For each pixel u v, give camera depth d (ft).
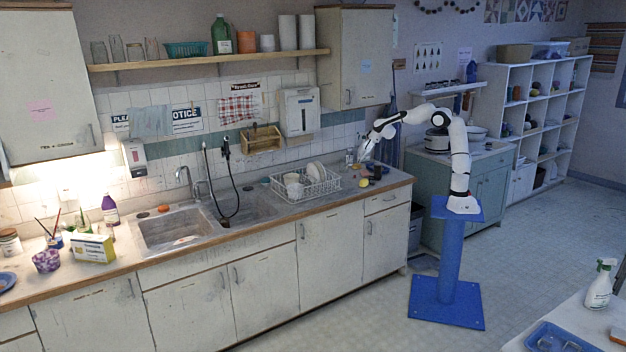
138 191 7.857
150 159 7.804
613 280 10.136
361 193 8.600
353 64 8.558
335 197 8.409
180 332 7.154
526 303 9.393
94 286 6.052
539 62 12.408
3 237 6.343
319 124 9.359
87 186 7.312
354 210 8.696
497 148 11.384
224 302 7.499
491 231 12.631
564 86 14.025
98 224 7.497
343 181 9.256
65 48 5.658
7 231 6.460
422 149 11.491
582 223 12.964
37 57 5.513
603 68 14.854
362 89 8.899
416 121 8.303
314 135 9.834
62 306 5.878
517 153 13.351
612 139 15.139
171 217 7.912
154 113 6.915
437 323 8.855
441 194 10.885
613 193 15.099
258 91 8.651
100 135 6.241
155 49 7.287
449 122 7.894
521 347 5.166
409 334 8.566
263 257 7.693
